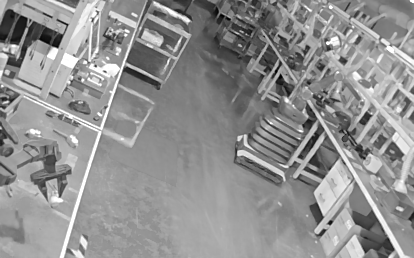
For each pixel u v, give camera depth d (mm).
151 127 4728
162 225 3428
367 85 5810
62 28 2240
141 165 4000
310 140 6278
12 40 2609
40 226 1632
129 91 5207
